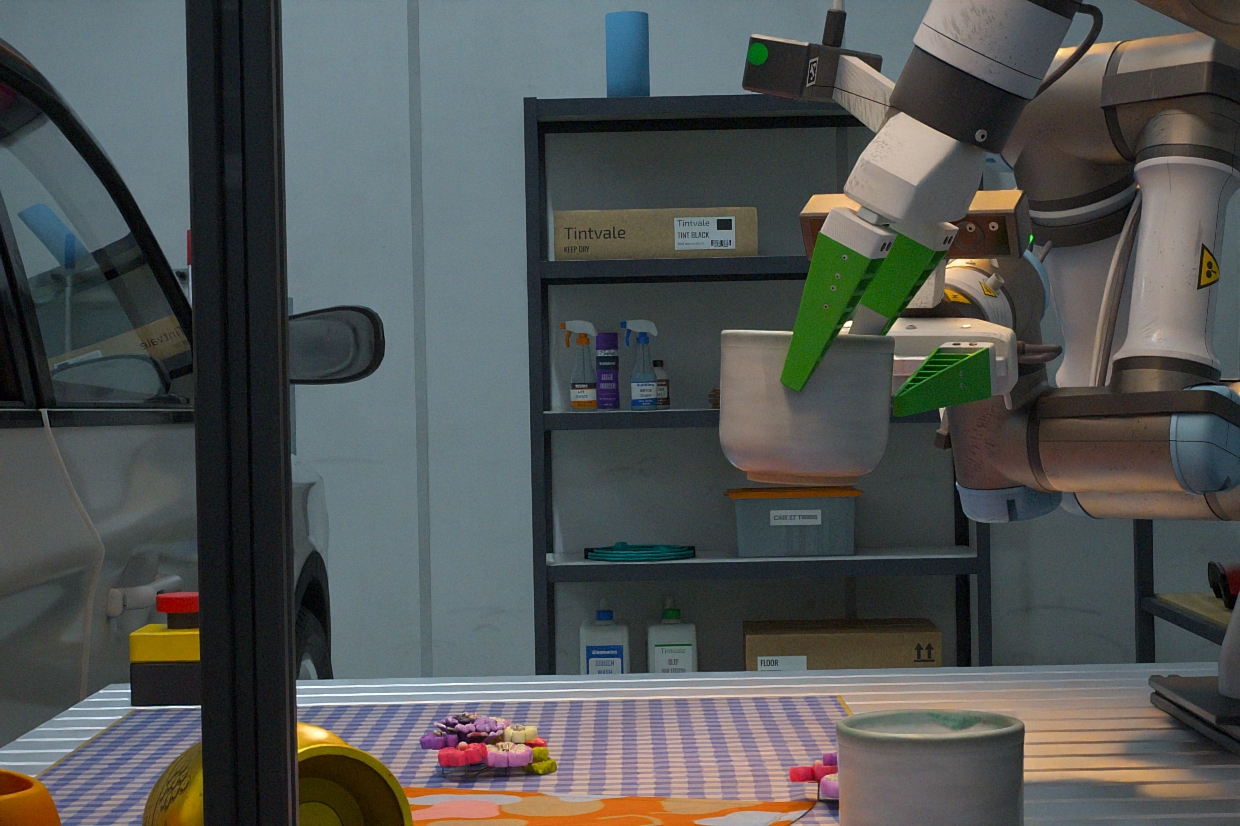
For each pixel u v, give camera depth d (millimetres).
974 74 1087
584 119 6627
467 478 6693
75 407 2465
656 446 6685
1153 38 1430
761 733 1542
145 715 1688
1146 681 1769
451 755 1368
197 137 553
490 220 6685
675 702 1700
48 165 2961
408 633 6700
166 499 2715
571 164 6680
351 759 939
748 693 1747
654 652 6399
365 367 3342
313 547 3848
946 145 1089
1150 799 1285
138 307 3229
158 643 1743
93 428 2514
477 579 6696
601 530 6690
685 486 6685
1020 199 1278
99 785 1390
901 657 6276
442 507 6695
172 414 2947
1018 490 1425
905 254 1183
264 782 555
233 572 559
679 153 6675
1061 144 1455
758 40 1091
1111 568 6671
